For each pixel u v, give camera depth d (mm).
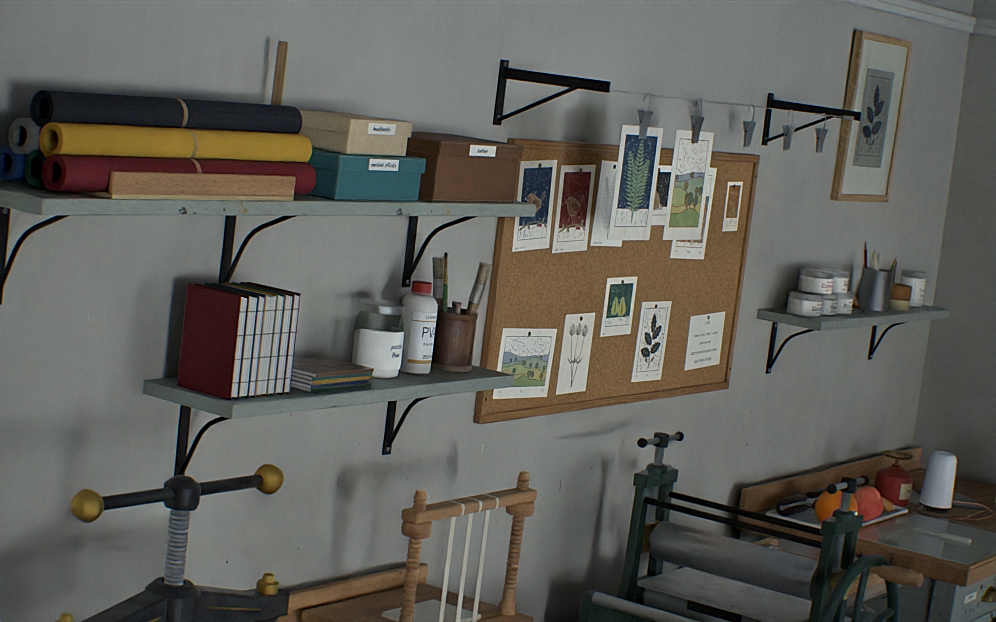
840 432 5255
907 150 5311
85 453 2994
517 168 3790
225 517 3287
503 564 4009
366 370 3254
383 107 3447
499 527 3974
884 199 5188
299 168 3030
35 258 2844
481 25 3639
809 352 5011
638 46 4096
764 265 4725
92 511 2489
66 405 2945
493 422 3863
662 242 4286
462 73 3617
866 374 5331
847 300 4842
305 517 3461
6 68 2736
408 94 3498
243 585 3353
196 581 3252
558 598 4208
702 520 4688
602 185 4047
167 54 2994
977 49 5534
